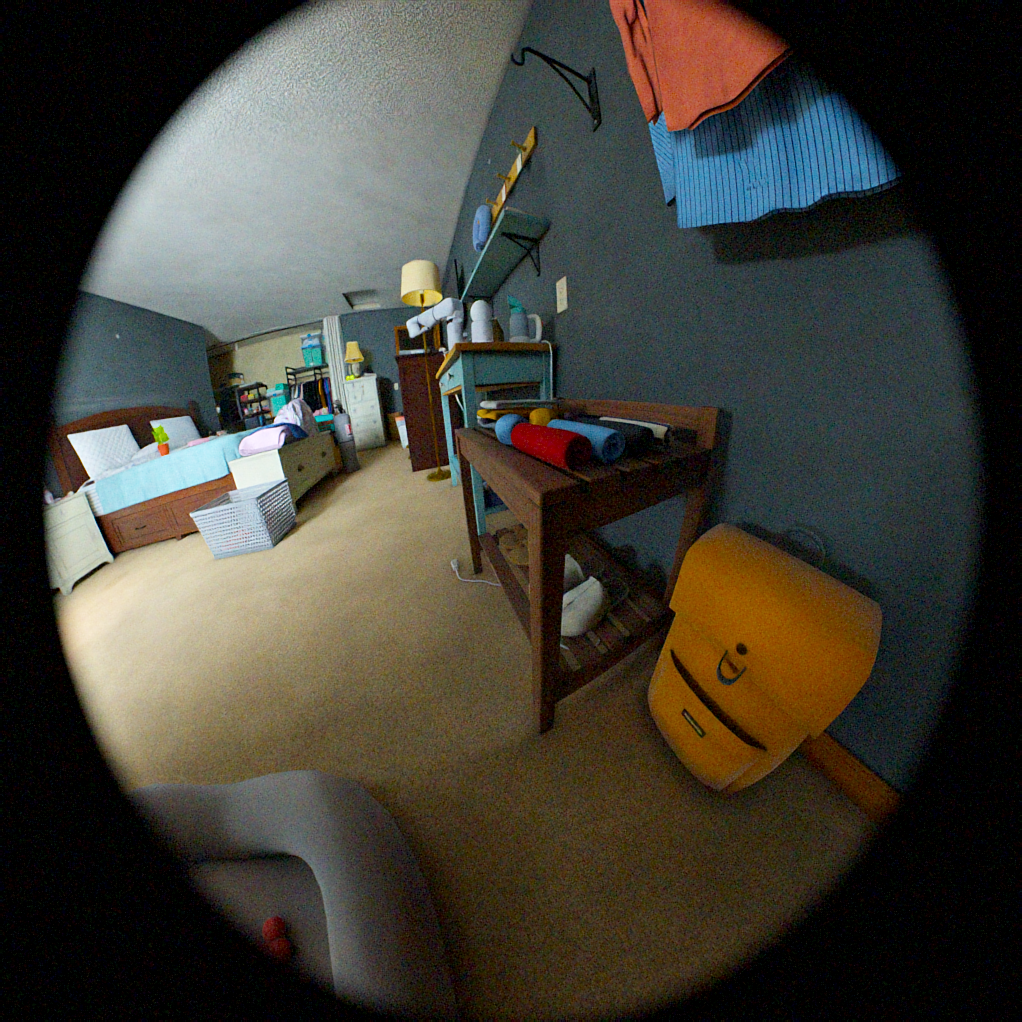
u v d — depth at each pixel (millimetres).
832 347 194
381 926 88
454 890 184
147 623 439
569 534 275
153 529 944
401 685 506
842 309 166
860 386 170
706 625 280
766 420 317
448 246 2439
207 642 480
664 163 250
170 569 776
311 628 631
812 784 179
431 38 428
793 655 164
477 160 1242
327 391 4022
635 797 283
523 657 583
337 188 1195
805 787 183
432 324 1282
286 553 1024
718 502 433
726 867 150
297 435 1531
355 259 2229
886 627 144
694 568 302
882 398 145
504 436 436
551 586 276
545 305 914
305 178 982
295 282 2202
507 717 447
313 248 1765
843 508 213
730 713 242
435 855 224
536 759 368
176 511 1042
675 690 325
